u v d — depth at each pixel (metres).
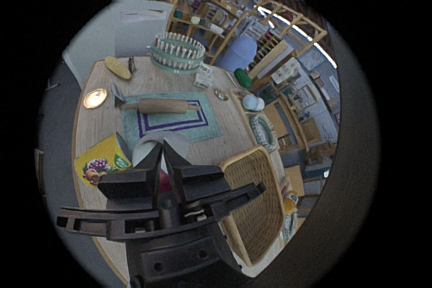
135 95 0.233
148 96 0.253
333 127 3.255
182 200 0.054
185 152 0.150
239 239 0.160
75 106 0.497
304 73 3.768
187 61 0.247
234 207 0.065
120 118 0.200
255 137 0.412
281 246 0.322
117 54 0.317
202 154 0.285
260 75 2.082
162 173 0.197
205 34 2.586
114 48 0.267
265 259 0.259
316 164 2.866
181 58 0.230
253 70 1.959
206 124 0.323
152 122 0.240
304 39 2.524
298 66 1.260
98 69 0.176
